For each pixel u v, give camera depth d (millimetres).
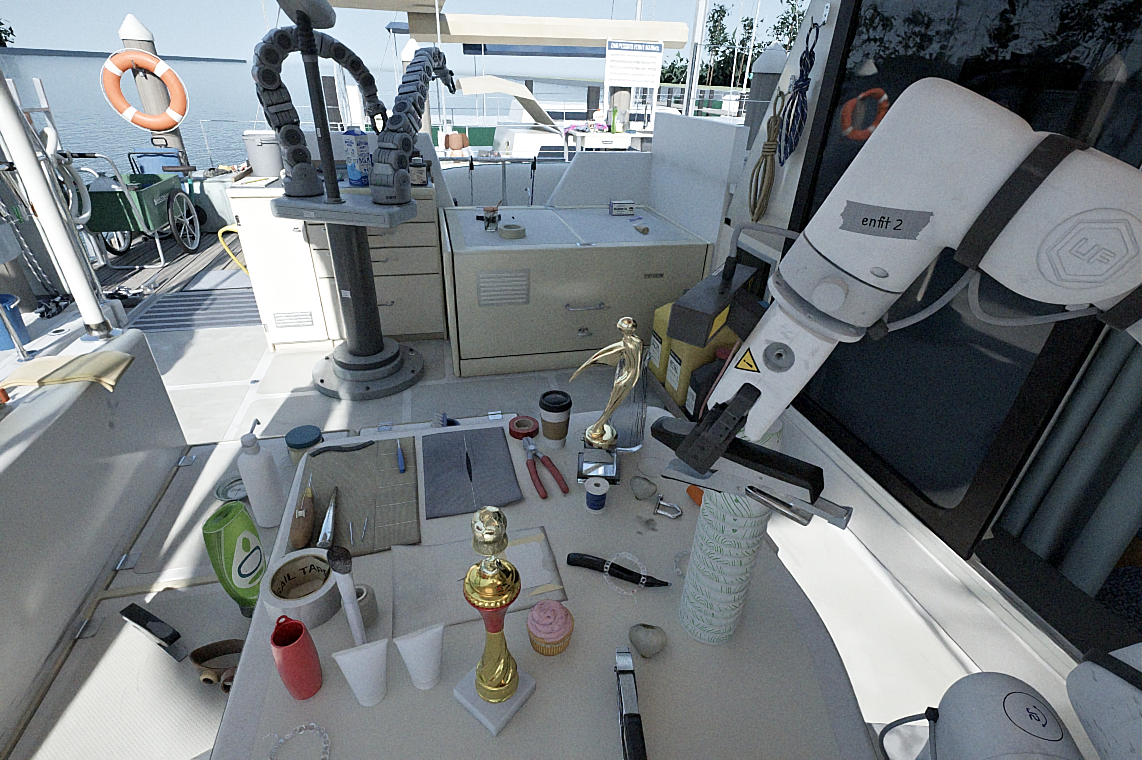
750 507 593
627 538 869
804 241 349
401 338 3079
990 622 1420
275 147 2706
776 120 2147
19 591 864
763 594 784
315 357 2879
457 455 1036
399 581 778
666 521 906
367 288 2478
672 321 376
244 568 957
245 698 627
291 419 2368
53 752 805
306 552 757
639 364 892
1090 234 263
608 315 2775
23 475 894
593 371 2862
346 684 646
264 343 2999
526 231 2768
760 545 646
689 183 2931
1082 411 1415
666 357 2550
